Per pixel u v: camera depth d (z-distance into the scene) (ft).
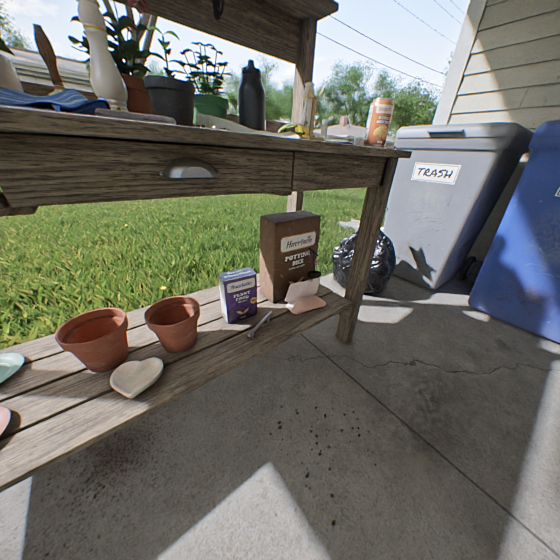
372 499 2.037
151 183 1.209
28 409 1.781
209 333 2.619
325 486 2.100
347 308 3.363
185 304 2.495
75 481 2.039
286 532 1.832
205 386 2.921
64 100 1.105
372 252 2.971
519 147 3.989
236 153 1.416
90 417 1.753
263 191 1.643
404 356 3.545
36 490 1.974
